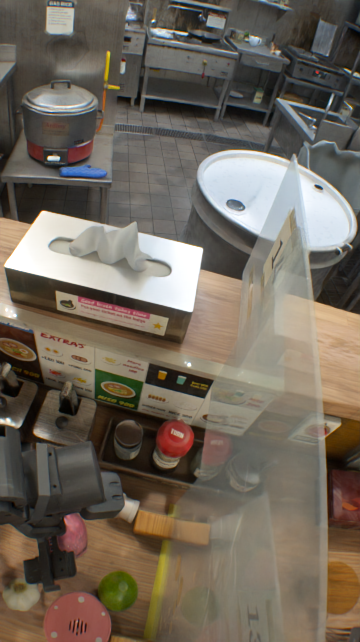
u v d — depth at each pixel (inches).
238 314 22.38
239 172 55.65
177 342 20.10
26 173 73.40
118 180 107.26
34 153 74.75
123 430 21.11
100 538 19.68
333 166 73.83
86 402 22.50
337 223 52.04
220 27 143.05
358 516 20.61
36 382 24.53
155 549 19.87
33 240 19.26
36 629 15.72
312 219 51.13
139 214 98.29
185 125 143.29
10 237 22.83
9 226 23.47
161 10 135.16
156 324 19.20
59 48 73.16
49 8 65.96
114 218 95.20
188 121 146.72
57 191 98.43
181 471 23.08
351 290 70.32
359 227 57.04
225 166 56.01
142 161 117.24
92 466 12.74
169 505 21.74
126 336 19.77
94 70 78.42
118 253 19.46
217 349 20.40
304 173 59.78
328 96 172.74
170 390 21.33
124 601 16.02
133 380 21.26
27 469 12.16
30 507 11.97
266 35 147.63
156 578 18.79
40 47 72.20
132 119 138.07
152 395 22.17
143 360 19.53
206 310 22.08
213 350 20.30
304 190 56.44
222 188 51.39
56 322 19.43
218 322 21.66
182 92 149.80
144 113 144.16
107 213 96.02
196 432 25.29
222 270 51.17
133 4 129.41
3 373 19.90
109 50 75.34
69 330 19.28
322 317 23.69
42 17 67.22
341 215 53.91
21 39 69.99
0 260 21.42
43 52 73.20
